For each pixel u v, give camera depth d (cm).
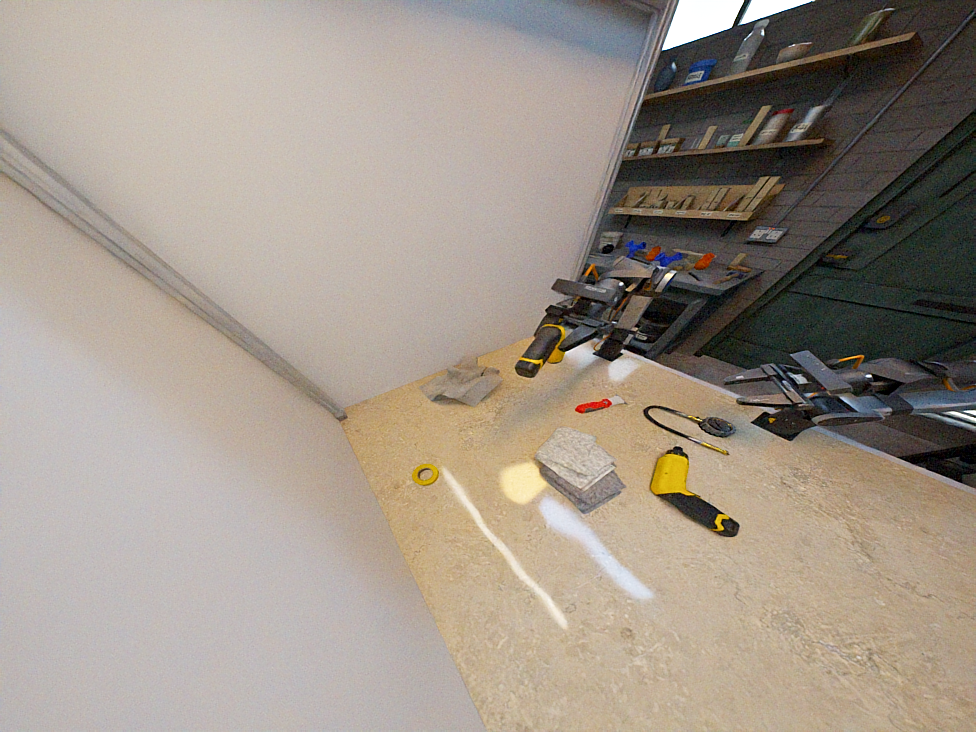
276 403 42.0
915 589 39.2
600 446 58.6
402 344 69.8
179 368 26.3
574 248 79.5
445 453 62.1
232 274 39.2
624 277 41.1
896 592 39.0
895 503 49.2
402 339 68.5
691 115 133.6
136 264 31.6
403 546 46.4
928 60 86.0
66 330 18.2
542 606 39.2
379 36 30.4
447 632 37.3
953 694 31.4
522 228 62.9
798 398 47.4
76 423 14.8
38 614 9.5
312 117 32.2
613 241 187.0
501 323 88.1
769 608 38.1
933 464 113.8
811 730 29.7
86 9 21.4
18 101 22.5
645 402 73.6
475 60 36.4
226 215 34.4
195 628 13.2
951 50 83.8
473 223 54.8
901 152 99.2
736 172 133.4
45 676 8.8
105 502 13.5
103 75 23.6
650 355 180.8
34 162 23.7
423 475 57.6
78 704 8.9
